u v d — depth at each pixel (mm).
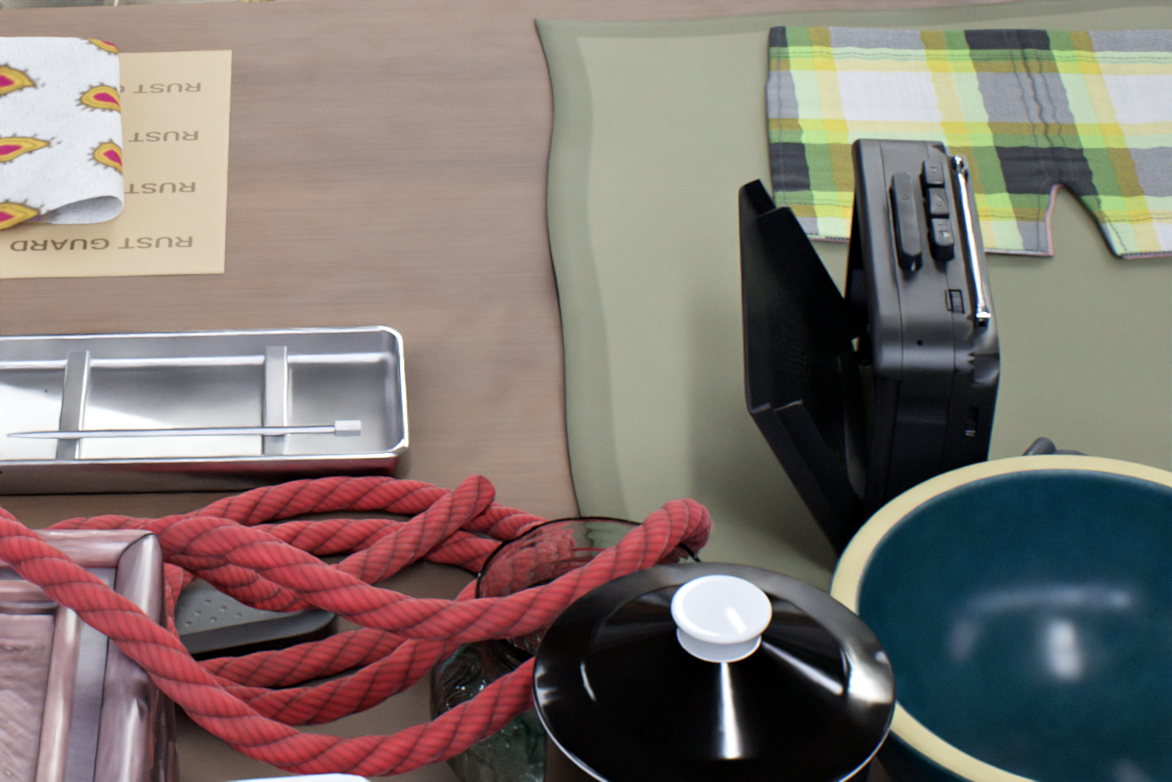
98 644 699
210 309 987
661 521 729
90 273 1011
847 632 643
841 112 1066
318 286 995
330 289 993
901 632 759
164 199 1052
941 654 766
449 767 777
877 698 623
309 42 1152
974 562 773
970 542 771
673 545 729
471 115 1092
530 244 1010
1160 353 921
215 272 1007
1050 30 1109
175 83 1129
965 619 772
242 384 941
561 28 1146
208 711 674
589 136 1070
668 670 622
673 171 1045
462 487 851
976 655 769
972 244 821
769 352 845
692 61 1116
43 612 710
